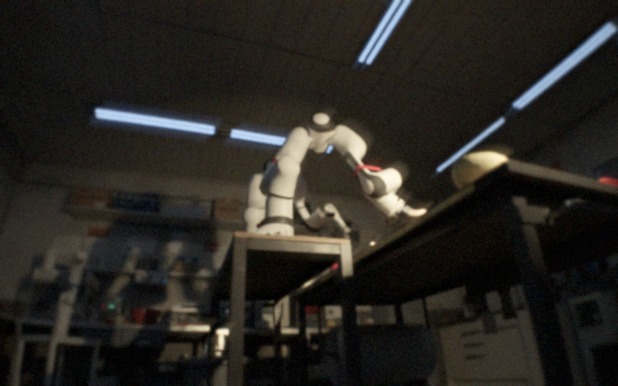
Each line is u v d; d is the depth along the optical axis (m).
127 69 2.636
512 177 0.712
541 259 0.650
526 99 3.119
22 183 3.521
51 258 2.977
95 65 2.562
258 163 4.049
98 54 2.468
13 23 2.098
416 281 1.695
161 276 3.438
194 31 2.362
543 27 2.422
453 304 4.806
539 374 3.082
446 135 3.712
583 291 2.958
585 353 2.835
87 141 3.453
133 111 3.066
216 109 3.152
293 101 3.109
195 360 1.790
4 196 3.274
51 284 2.971
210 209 4.183
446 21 2.392
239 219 3.984
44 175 3.648
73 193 3.458
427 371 1.665
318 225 1.923
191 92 2.932
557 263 1.237
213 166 4.060
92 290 3.229
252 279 1.556
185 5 2.180
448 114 3.381
